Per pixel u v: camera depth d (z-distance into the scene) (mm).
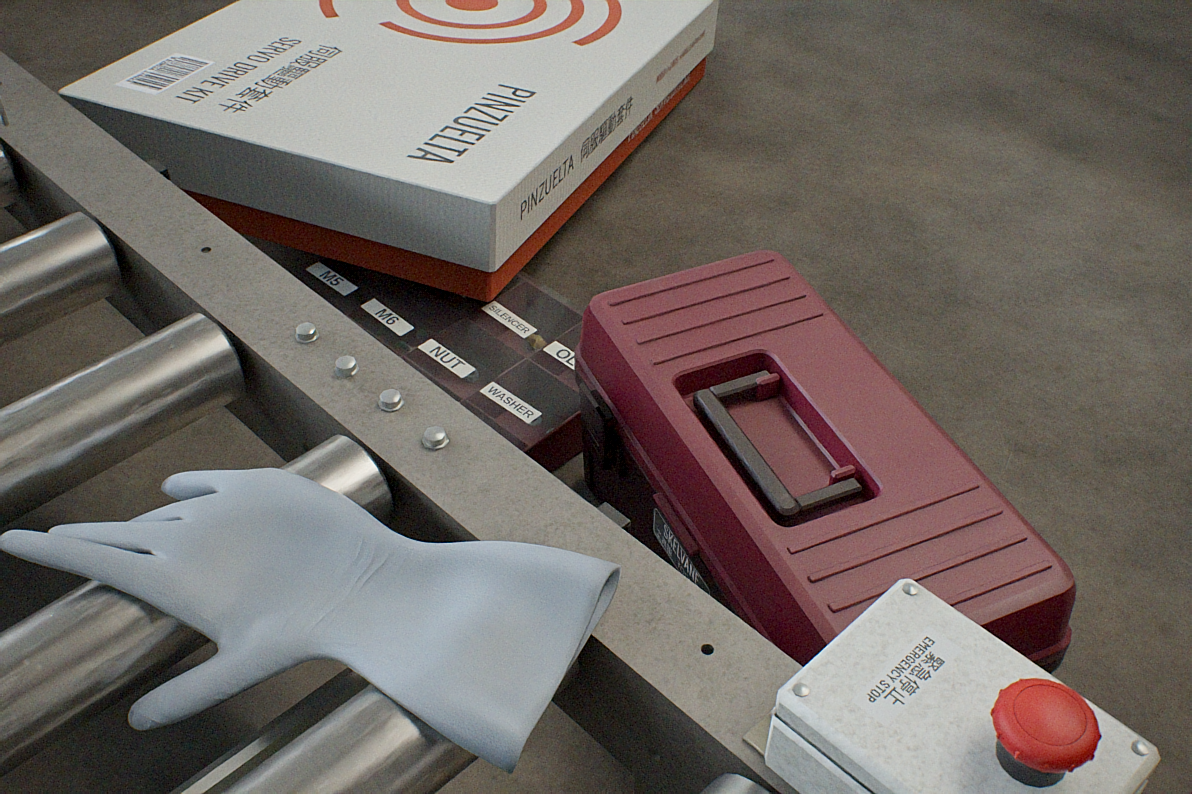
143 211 897
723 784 580
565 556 643
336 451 717
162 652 650
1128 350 1253
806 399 905
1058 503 1105
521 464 725
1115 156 1506
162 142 1208
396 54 1350
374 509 716
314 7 1444
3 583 1025
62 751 917
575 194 1302
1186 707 958
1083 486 1120
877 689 548
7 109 992
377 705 599
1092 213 1421
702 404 904
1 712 603
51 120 982
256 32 1374
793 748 558
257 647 631
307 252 1347
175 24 1706
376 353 792
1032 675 555
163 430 779
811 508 838
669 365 925
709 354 934
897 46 1692
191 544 658
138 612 641
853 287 1319
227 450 1136
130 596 643
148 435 772
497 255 1139
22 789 894
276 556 669
